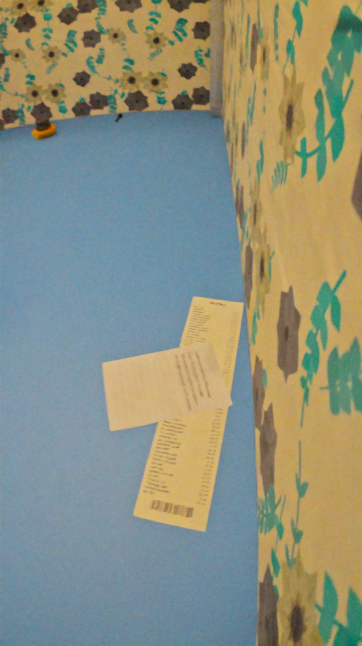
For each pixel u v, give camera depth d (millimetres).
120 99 971
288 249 210
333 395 130
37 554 243
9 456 301
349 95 100
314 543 129
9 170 746
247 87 368
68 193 629
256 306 338
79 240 521
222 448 307
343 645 76
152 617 213
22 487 282
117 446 311
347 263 119
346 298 121
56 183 665
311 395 159
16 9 666
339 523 108
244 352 376
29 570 233
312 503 141
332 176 129
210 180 639
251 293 375
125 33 787
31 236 538
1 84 892
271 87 232
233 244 500
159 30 780
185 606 219
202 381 352
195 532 259
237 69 467
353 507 99
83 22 747
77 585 228
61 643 192
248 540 252
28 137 919
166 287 444
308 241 168
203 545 252
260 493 264
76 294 442
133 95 960
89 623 207
